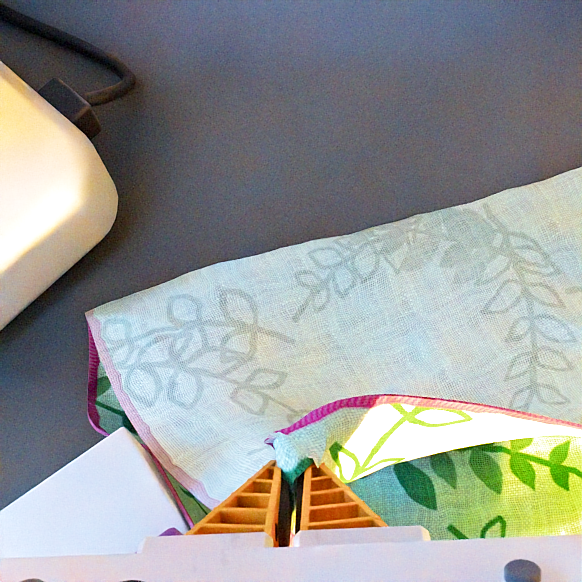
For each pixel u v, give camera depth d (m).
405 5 0.420
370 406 0.251
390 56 0.409
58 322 0.375
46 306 0.379
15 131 0.356
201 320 0.339
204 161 0.399
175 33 0.432
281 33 0.423
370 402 0.251
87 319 0.350
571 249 0.348
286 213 0.382
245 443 0.281
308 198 0.384
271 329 0.340
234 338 0.336
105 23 0.440
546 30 0.404
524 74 0.396
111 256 0.385
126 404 0.313
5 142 0.354
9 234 0.338
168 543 0.188
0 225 0.338
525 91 0.392
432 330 0.343
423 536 0.184
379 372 0.336
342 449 0.251
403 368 0.337
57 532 0.268
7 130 0.356
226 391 0.317
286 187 0.388
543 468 0.317
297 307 0.344
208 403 0.310
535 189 0.355
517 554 0.164
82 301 0.378
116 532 0.266
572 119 0.383
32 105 0.361
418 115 0.394
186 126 0.408
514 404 0.323
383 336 0.343
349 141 0.393
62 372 0.366
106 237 0.389
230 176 0.394
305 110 0.403
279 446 0.242
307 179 0.388
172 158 0.402
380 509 0.324
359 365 0.337
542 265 0.347
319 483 0.229
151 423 0.304
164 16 0.437
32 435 0.356
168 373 0.323
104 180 0.363
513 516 0.310
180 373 0.323
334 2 0.427
